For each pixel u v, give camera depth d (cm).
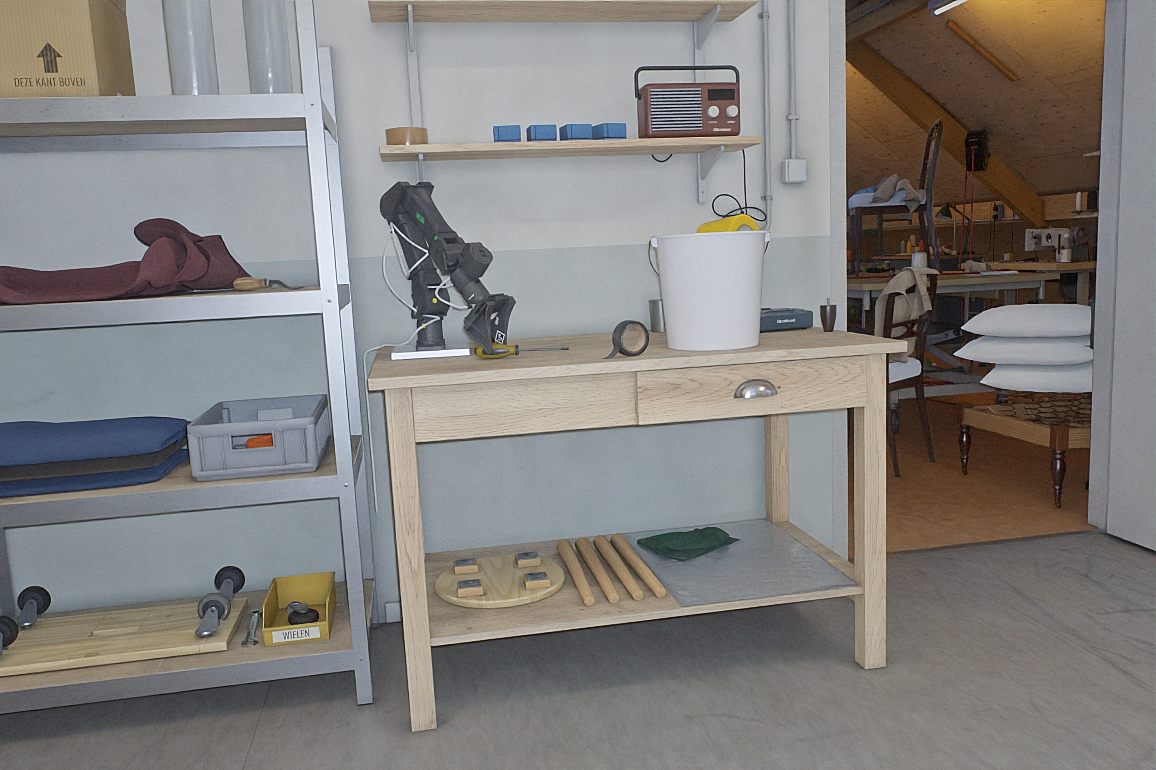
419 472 263.1
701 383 203.9
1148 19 278.4
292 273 249.2
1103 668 218.4
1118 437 302.6
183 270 210.3
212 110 194.1
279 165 244.9
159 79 236.6
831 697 210.8
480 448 265.4
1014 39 581.3
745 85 265.3
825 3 266.4
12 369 239.5
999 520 334.1
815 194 273.8
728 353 202.1
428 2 226.4
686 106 245.4
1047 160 693.8
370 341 255.5
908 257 849.0
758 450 281.6
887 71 700.4
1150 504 292.0
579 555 254.0
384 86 247.1
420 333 228.0
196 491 204.1
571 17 247.5
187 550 254.0
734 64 263.9
